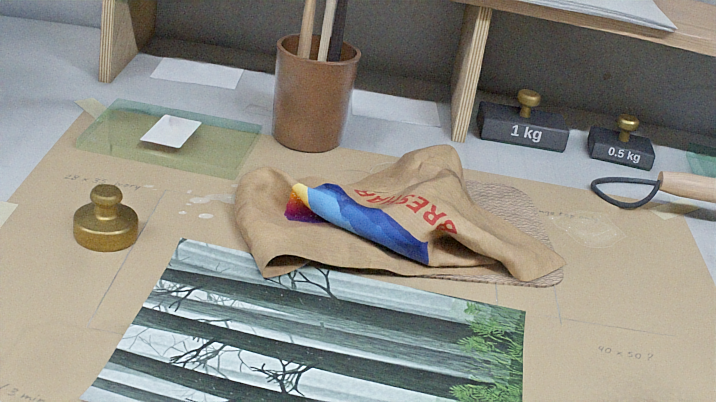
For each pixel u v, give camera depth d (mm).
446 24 1143
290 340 653
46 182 798
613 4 929
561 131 1014
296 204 791
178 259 719
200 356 621
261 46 1178
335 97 900
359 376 629
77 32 1147
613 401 641
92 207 732
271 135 953
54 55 1067
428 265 757
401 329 685
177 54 1122
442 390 628
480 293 746
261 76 1095
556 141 1019
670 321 747
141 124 931
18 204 756
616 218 903
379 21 1149
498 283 760
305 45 899
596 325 727
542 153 1018
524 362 670
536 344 693
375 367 640
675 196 974
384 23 1149
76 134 890
